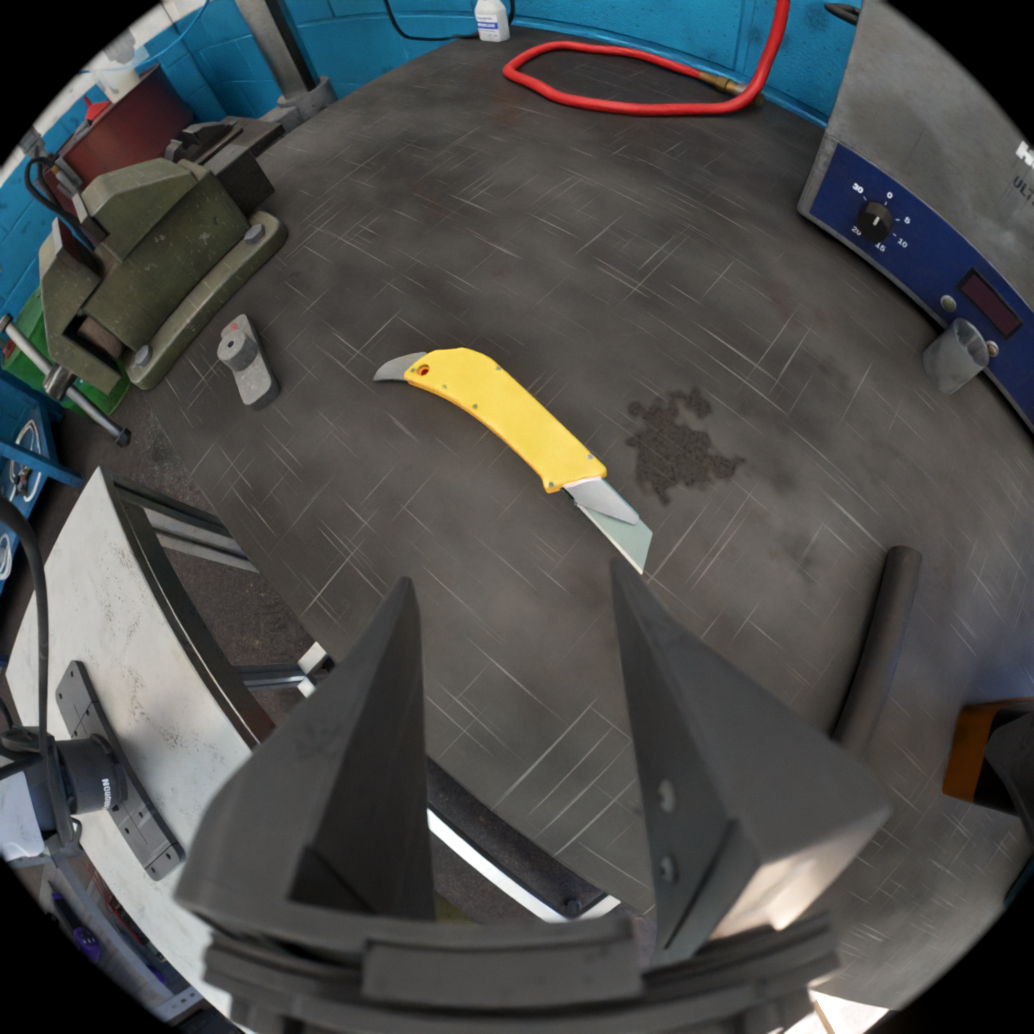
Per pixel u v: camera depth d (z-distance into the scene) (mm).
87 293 228
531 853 994
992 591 221
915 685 217
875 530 244
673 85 368
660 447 270
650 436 272
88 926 351
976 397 254
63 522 1388
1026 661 201
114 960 329
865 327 276
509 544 265
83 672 278
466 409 275
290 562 275
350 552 273
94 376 279
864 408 262
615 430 274
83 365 262
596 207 319
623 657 105
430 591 263
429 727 245
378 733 78
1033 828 55
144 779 257
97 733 259
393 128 379
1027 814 63
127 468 1390
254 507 287
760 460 262
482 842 1011
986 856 162
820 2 189
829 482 254
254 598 1217
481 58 414
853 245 273
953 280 215
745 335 282
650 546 257
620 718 237
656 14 343
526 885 877
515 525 267
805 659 233
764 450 263
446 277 314
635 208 316
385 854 69
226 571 1245
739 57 344
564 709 241
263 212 338
